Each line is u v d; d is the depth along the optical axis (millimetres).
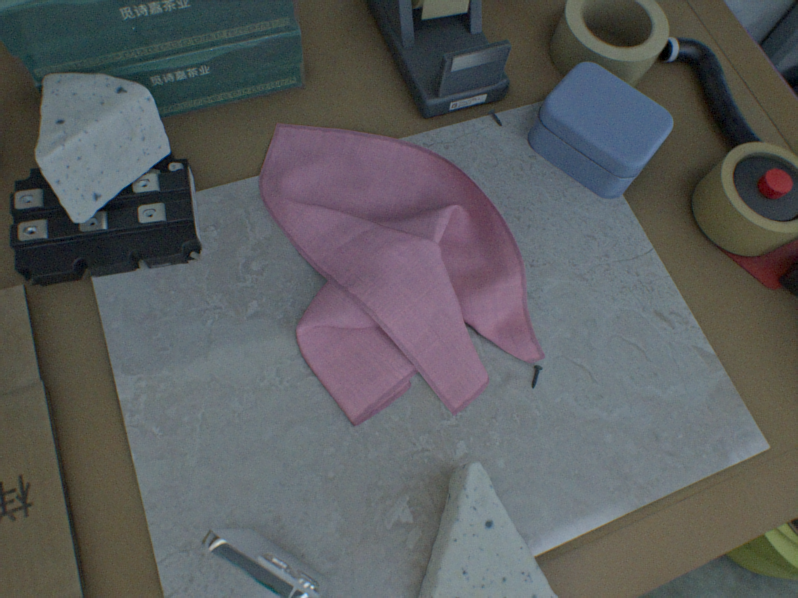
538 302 519
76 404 451
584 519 454
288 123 567
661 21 602
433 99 558
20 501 411
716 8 686
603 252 545
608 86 546
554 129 541
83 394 454
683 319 528
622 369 504
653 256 549
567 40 596
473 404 479
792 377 521
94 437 443
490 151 575
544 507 455
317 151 555
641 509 465
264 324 486
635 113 537
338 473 449
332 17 622
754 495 477
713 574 1218
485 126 585
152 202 493
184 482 435
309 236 507
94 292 485
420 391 479
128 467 438
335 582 421
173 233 487
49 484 417
